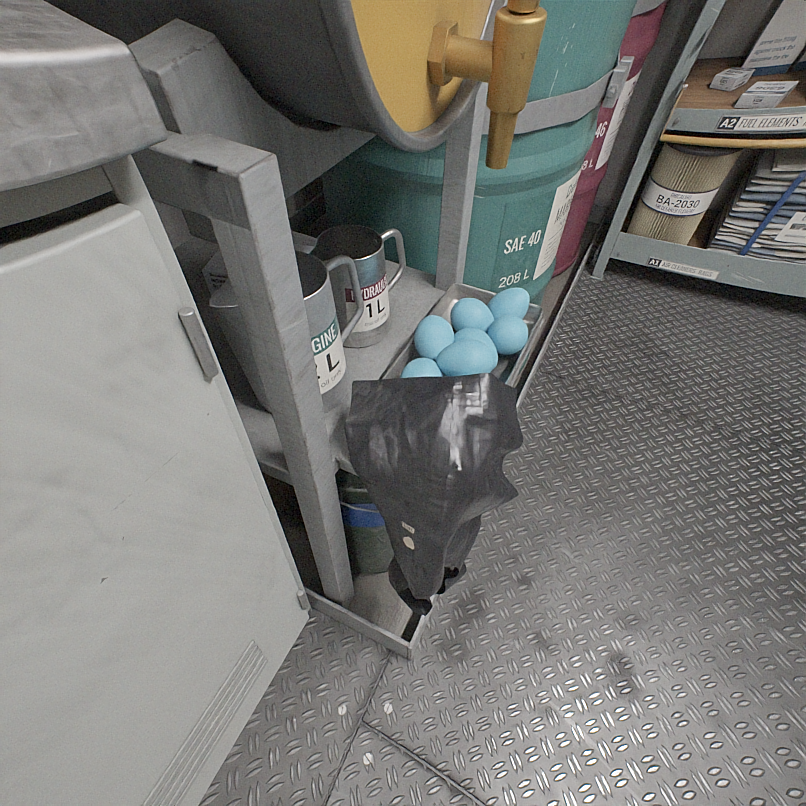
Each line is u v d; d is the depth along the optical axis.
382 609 0.945
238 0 0.327
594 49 0.783
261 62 0.364
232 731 0.685
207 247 0.924
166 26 0.347
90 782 0.451
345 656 0.895
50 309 0.258
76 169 0.238
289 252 0.380
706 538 1.081
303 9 0.308
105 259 0.273
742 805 0.816
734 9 1.548
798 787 0.840
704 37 1.249
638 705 0.870
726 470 1.204
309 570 0.990
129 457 0.335
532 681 0.882
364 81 0.326
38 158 0.226
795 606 1.002
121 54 0.245
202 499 0.426
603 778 0.808
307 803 0.774
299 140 0.447
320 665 0.885
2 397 0.255
